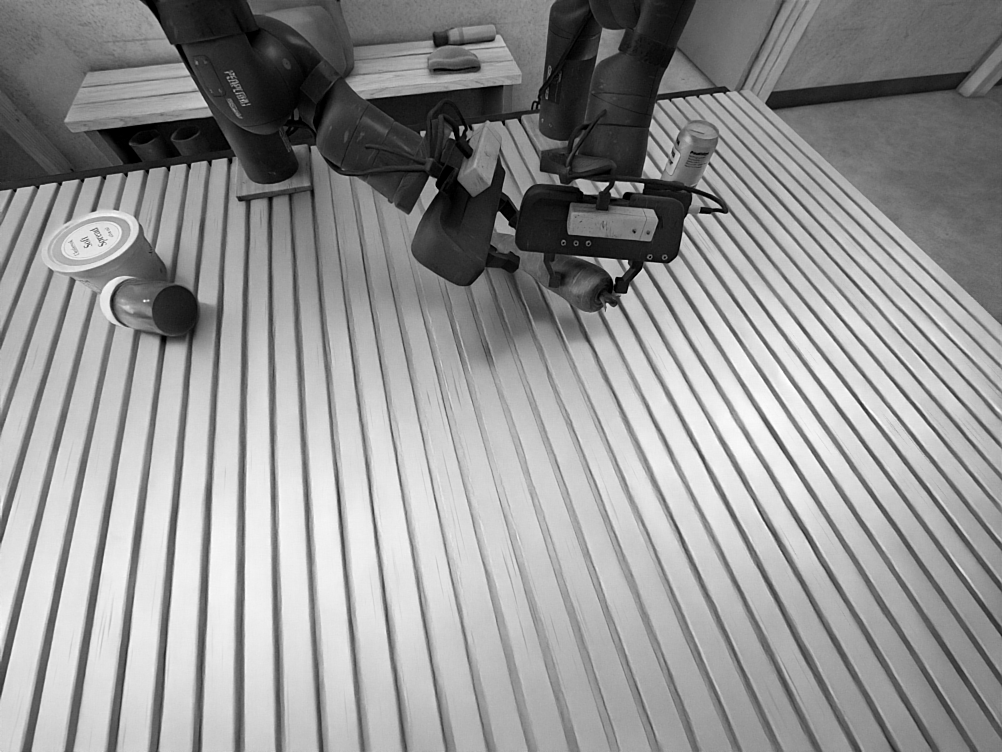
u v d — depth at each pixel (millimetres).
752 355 591
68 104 1469
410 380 552
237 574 432
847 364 588
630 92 395
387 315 604
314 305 608
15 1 1225
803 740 377
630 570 448
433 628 413
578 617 422
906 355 599
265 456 494
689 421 535
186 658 393
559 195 453
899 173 2024
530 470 497
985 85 2391
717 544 466
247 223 700
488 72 1476
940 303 654
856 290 660
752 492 496
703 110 914
